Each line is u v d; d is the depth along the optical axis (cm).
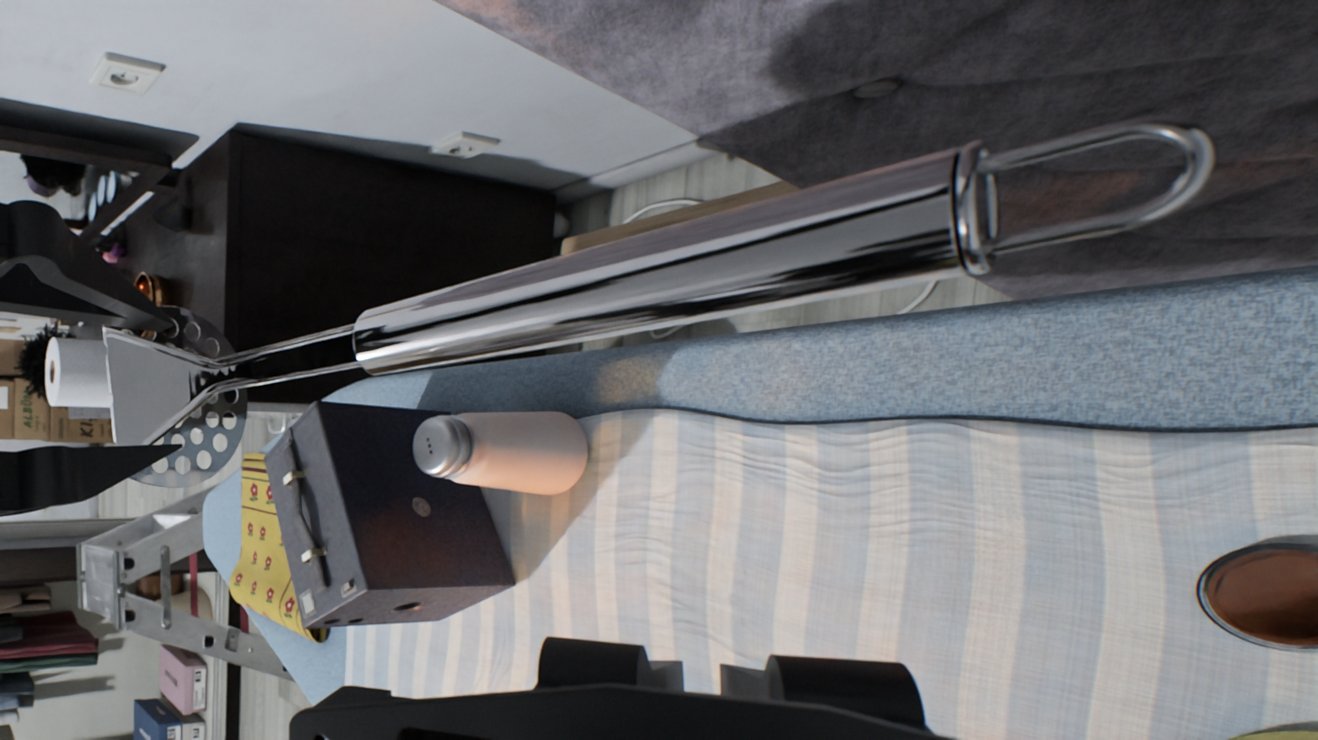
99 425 441.6
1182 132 9.1
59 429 432.5
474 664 56.5
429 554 50.0
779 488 37.0
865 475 33.7
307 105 108.1
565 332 15.1
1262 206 59.8
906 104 55.3
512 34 53.7
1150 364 26.3
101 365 127.7
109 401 131.7
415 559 49.3
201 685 296.4
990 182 11.0
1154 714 26.3
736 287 12.5
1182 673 25.7
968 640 30.7
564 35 52.6
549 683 16.2
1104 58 46.6
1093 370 27.5
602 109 107.7
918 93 54.3
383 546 48.9
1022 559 29.2
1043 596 28.7
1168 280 74.5
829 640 35.2
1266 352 24.1
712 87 55.9
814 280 11.7
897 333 32.8
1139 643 26.5
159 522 222.9
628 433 44.4
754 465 38.0
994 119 54.2
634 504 44.2
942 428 31.3
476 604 56.2
